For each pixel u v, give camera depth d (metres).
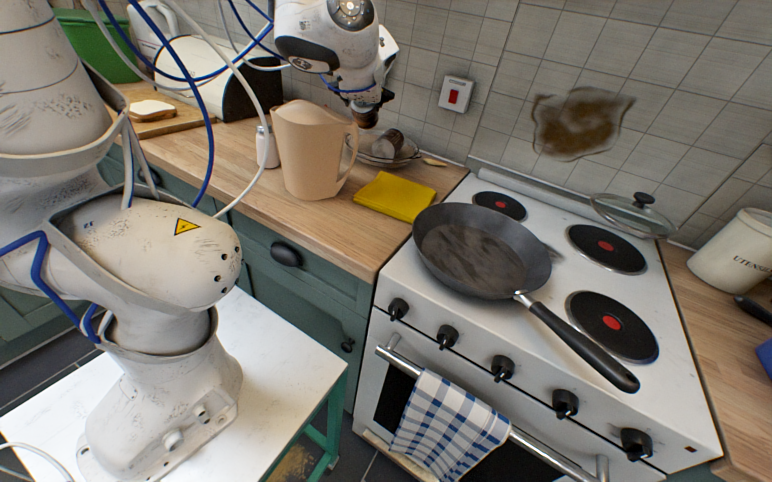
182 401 0.411
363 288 0.627
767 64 0.581
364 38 0.458
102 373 0.506
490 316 0.510
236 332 0.601
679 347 0.522
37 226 0.244
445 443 0.596
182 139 0.834
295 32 0.462
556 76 0.753
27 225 0.238
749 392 0.468
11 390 1.067
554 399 0.465
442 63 0.869
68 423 0.447
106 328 0.335
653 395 0.440
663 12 0.613
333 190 0.711
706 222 0.749
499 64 0.800
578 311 0.541
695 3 0.587
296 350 0.591
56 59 0.184
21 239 0.226
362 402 0.886
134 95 0.975
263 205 0.652
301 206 0.671
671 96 0.668
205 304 0.288
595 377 0.449
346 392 0.962
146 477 0.407
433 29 0.837
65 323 1.238
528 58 0.763
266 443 0.465
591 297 0.577
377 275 0.575
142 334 0.307
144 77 0.343
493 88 0.836
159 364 0.360
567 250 0.705
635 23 0.640
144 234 0.254
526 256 0.621
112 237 0.250
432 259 0.583
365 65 0.529
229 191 0.673
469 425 0.516
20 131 0.178
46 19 0.178
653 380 0.461
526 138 0.857
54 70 0.183
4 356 1.109
